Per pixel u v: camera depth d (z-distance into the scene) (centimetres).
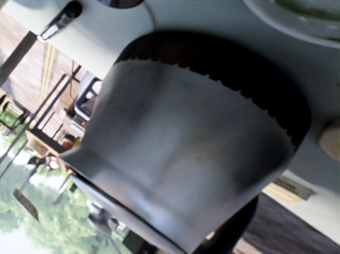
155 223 20.3
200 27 22.1
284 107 19.7
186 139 20.0
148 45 24.4
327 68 18.2
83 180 26.3
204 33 22.4
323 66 18.3
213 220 21.0
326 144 22.3
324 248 251.4
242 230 29.4
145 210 20.4
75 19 33.4
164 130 20.7
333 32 14.2
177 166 20.1
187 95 20.4
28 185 2214.9
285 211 237.0
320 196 32.1
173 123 20.5
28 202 714.3
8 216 2215.6
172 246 20.4
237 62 20.1
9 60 86.6
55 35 41.0
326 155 25.4
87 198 1421.4
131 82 23.5
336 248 234.6
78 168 23.0
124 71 24.7
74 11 29.6
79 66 207.2
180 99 20.5
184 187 20.0
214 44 21.0
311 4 14.4
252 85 19.6
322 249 256.5
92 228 1644.8
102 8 28.2
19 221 2353.9
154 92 21.7
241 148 19.5
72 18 30.1
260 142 19.5
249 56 20.1
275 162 20.3
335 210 32.6
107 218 25.3
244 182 20.2
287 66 20.0
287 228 268.1
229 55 20.4
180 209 20.2
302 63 19.0
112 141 22.8
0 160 278.5
